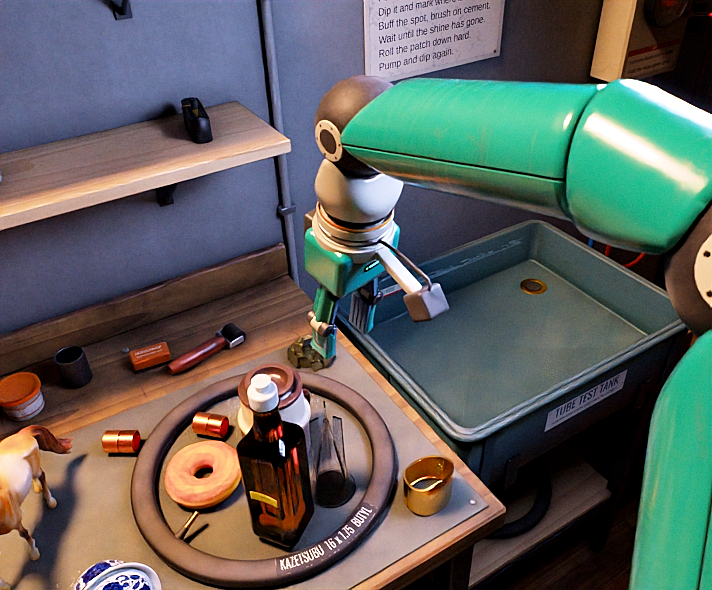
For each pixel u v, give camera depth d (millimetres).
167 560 777
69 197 809
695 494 277
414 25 1175
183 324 1172
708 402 269
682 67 1658
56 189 827
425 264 1412
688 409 278
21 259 1017
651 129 291
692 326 287
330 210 502
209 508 852
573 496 1572
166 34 964
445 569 937
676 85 1683
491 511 838
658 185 282
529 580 1657
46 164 889
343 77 1156
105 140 950
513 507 1552
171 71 994
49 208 802
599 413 1233
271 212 1219
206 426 933
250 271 1234
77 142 948
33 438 817
